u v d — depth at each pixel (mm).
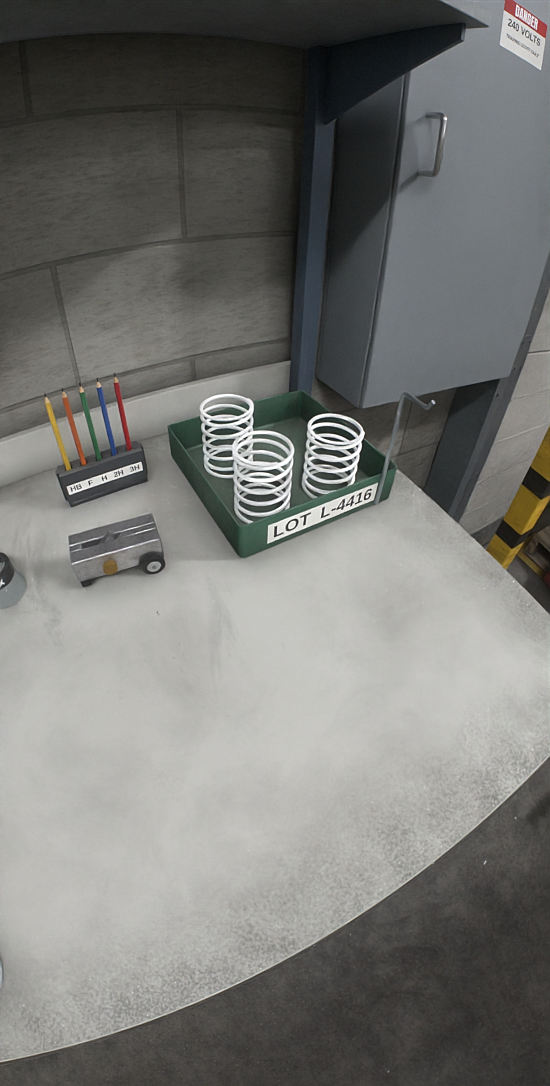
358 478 666
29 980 224
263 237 613
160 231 535
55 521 592
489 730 398
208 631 479
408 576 540
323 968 790
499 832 1016
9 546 556
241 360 763
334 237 647
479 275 677
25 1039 185
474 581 535
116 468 609
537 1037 576
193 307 647
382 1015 691
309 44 362
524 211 607
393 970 776
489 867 948
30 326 536
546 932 788
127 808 344
